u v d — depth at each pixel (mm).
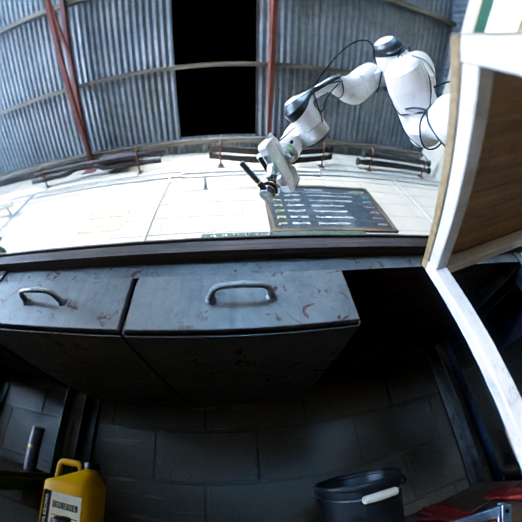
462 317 295
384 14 1687
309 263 495
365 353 992
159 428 799
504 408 200
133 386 615
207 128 2515
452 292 323
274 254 493
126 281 443
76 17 1477
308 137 720
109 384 609
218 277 456
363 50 1980
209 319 393
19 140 2163
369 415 835
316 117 668
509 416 189
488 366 237
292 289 439
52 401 803
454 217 270
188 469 701
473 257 342
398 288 627
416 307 729
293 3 1674
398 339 932
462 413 742
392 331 854
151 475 671
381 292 636
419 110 429
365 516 346
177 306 408
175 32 1797
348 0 1627
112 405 837
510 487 375
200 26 1788
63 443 693
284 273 466
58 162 2402
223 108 2381
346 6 1669
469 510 392
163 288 434
